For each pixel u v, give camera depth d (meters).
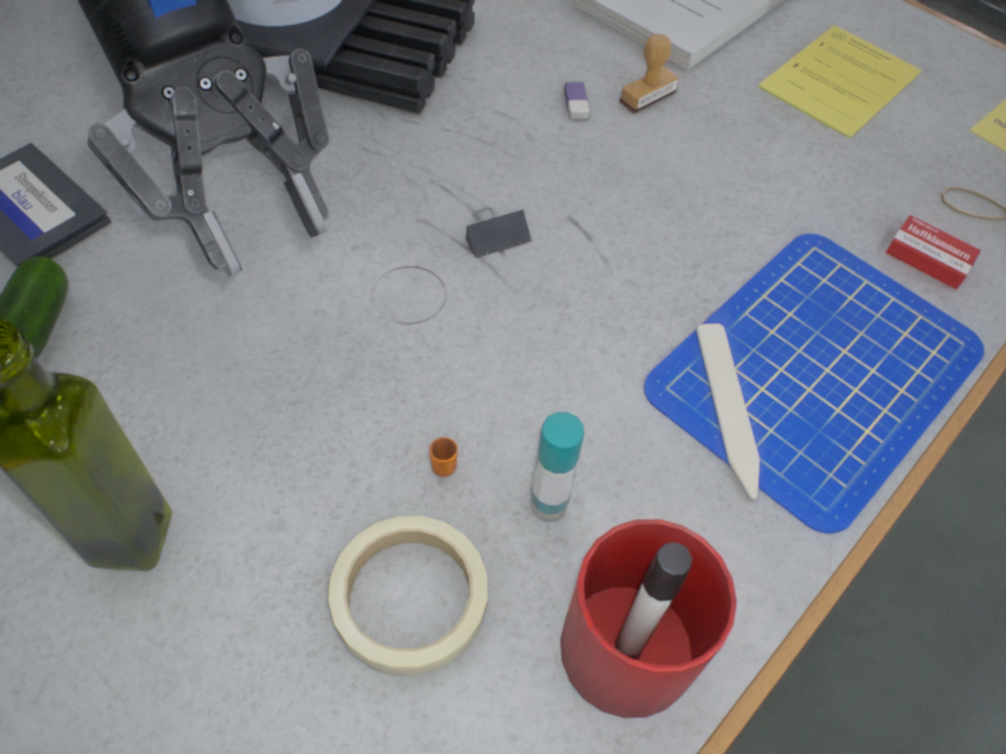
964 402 0.655
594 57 0.872
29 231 0.693
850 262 0.727
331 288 0.690
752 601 0.560
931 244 0.724
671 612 0.549
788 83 0.860
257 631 0.535
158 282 0.686
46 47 0.846
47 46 0.847
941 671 1.294
